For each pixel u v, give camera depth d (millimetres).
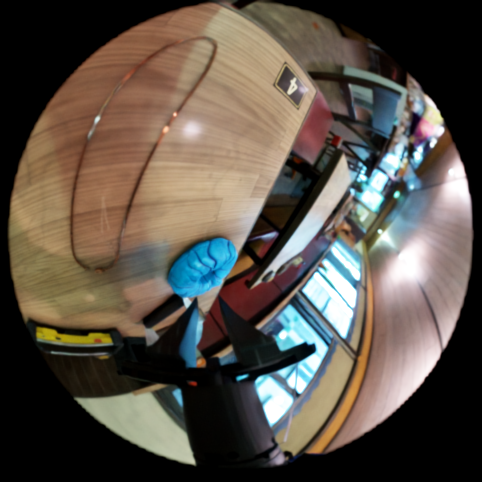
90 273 76
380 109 174
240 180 133
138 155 60
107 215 67
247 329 88
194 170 95
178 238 134
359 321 1142
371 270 2638
